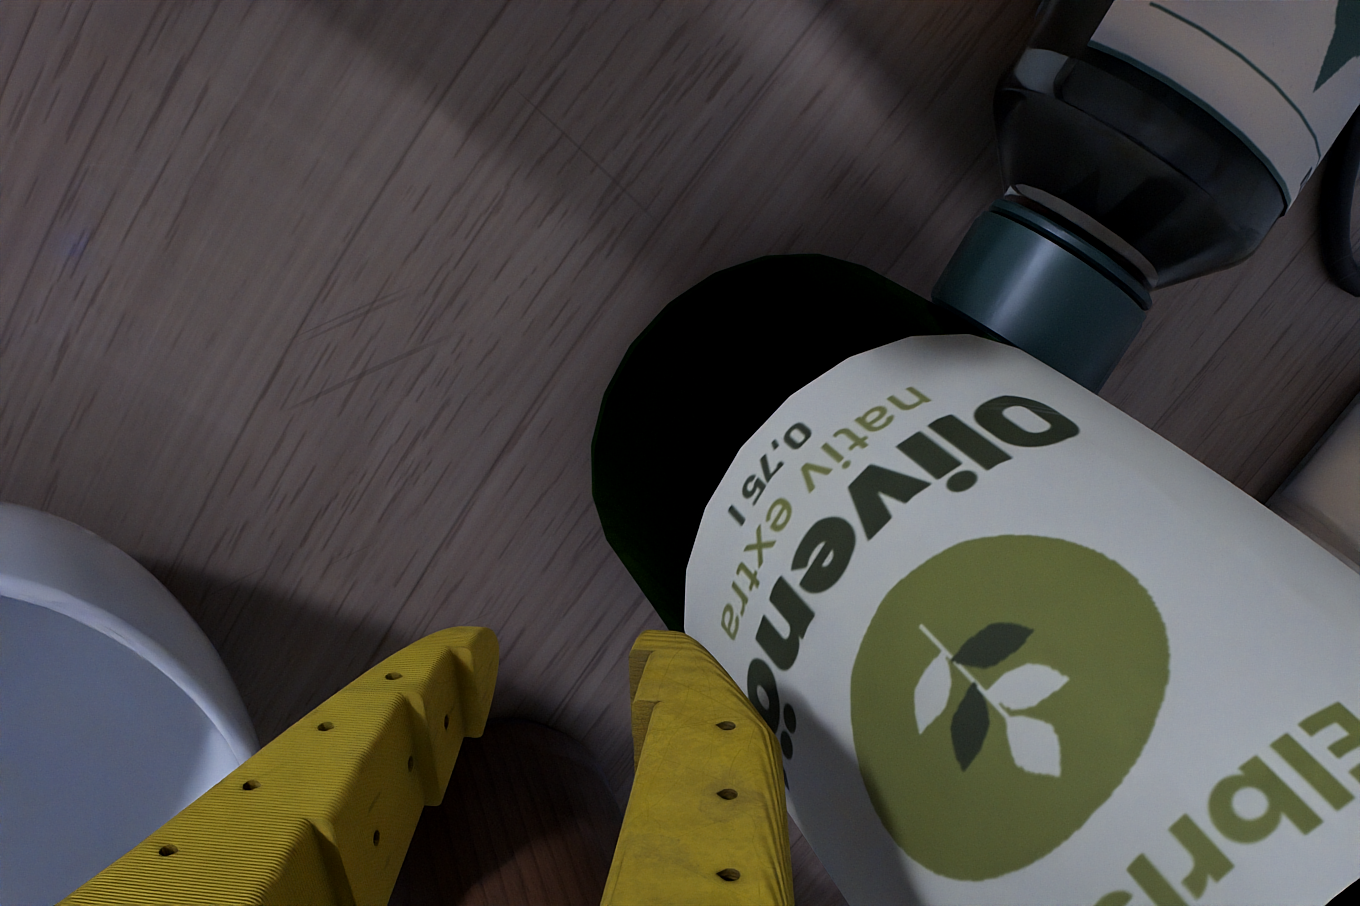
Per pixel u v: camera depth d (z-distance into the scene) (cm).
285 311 15.7
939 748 11.0
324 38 13.0
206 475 17.1
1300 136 13.1
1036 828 9.9
